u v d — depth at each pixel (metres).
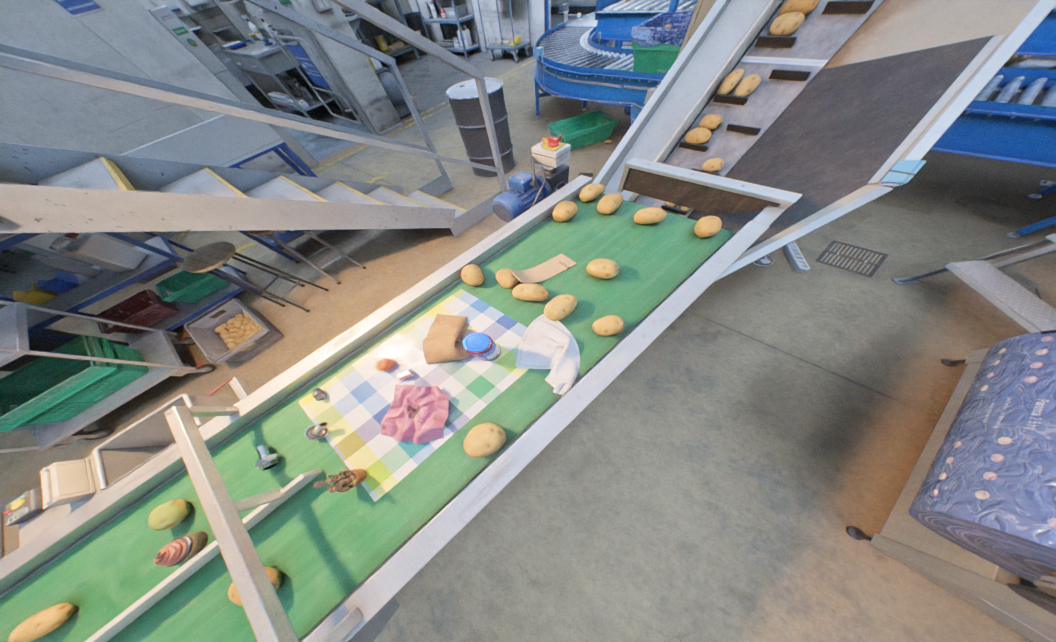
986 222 1.601
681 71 1.069
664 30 1.686
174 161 1.319
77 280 1.617
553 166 0.962
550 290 0.799
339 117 3.519
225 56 3.730
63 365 1.514
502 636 0.975
